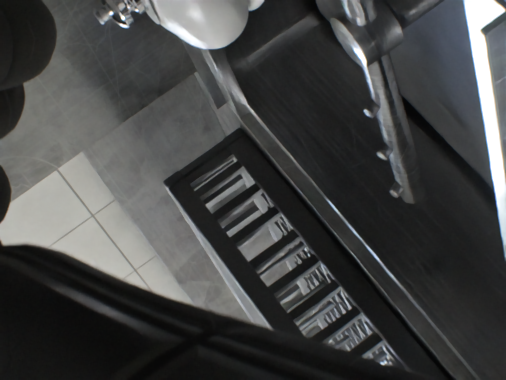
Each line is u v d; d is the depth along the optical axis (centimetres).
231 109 116.6
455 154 105.1
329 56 114.6
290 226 112.4
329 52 114.8
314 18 116.9
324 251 109.0
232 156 117.9
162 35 109.2
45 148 110.9
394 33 76.0
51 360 6.6
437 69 92.8
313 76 113.8
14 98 15.6
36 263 7.2
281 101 113.3
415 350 101.5
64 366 6.5
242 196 114.8
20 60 13.1
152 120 126.7
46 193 128.7
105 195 134.7
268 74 115.4
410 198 94.8
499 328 95.6
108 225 138.9
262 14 113.0
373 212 104.4
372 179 106.2
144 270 149.5
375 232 103.3
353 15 74.6
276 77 115.0
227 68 108.7
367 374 6.6
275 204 113.1
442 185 103.9
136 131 126.5
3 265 7.1
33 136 108.8
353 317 105.0
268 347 6.8
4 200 17.2
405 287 99.8
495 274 98.1
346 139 109.1
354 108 110.6
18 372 6.5
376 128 108.8
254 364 6.6
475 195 102.5
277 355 6.7
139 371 6.5
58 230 134.3
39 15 13.3
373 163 107.0
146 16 106.3
